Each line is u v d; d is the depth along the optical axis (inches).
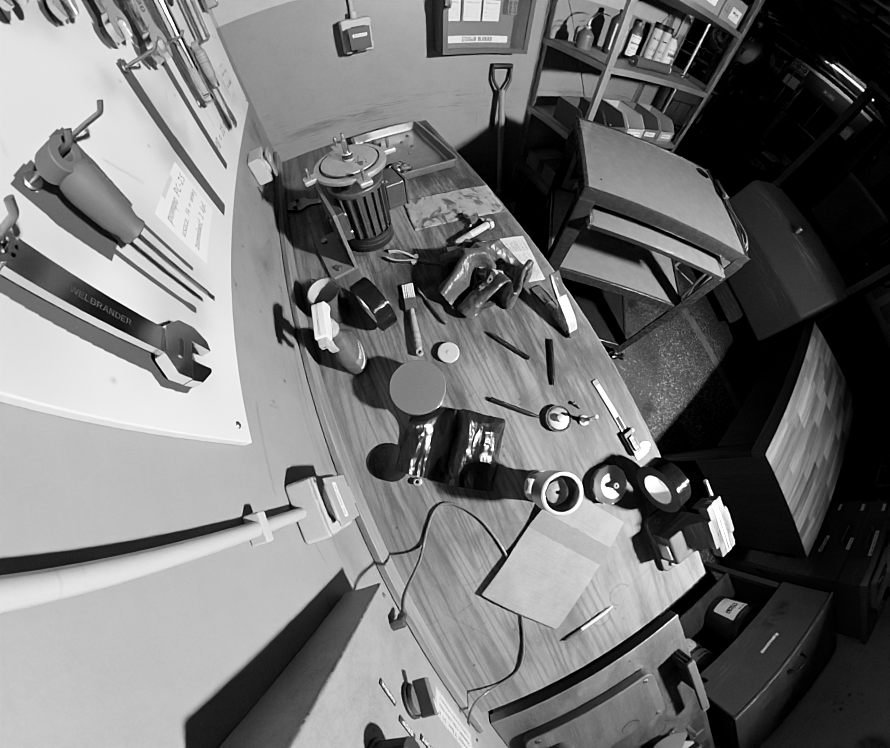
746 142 144.84
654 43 26.73
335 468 20.15
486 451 21.99
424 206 31.79
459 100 39.91
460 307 25.95
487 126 47.32
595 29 28.98
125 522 3.80
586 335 26.84
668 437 58.37
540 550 20.25
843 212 28.72
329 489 12.58
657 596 18.47
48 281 2.50
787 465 27.73
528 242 30.45
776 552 28.54
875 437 56.69
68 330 3.37
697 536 17.30
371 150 20.47
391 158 35.35
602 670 17.37
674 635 18.12
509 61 34.27
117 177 5.02
